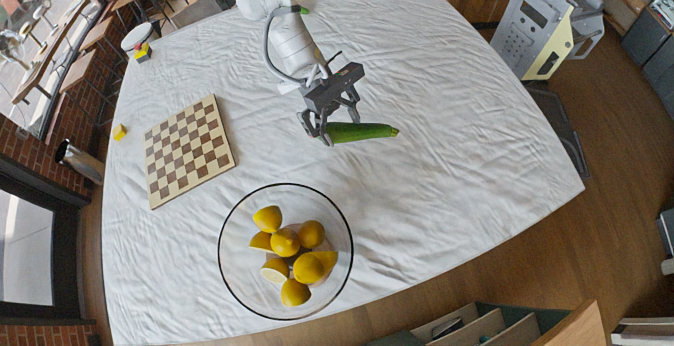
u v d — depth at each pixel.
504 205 0.591
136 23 2.621
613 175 1.443
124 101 0.813
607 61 2.061
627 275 1.094
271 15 0.409
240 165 0.668
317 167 0.657
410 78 0.770
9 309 0.551
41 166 1.056
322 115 0.500
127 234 0.592
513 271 1.254
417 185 0.626
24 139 0.901
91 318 1.150
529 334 0.629
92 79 1.744
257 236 0.502
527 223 0.566
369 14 0.923
